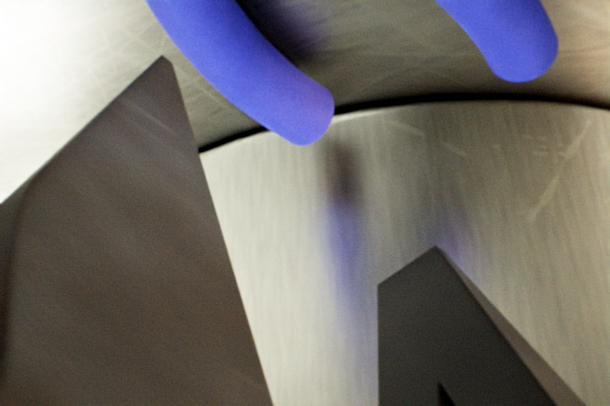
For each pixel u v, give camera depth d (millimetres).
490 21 182
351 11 204
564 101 243
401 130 230
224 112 235
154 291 69
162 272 73
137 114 97
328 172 229
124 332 62
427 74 227
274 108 206
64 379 53
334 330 213
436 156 227
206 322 72
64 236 66
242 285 225
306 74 223
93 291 63
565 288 215
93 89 222
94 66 214
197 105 232
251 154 238
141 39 207
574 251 220
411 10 205
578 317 212
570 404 126
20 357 52
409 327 142
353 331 212
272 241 226
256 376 71
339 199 225
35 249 61
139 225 76
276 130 213
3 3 193
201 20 180
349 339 211
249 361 72
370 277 216
